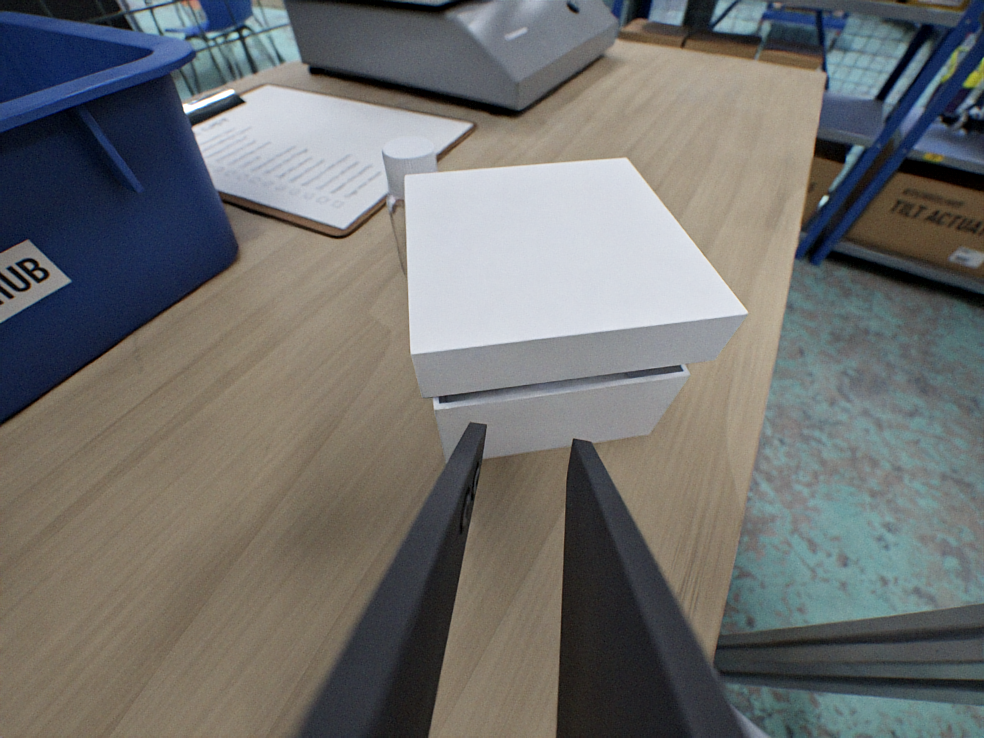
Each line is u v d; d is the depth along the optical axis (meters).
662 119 0.421
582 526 0.072
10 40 0.256
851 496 1.057
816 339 1.406
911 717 0.775
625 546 0.050
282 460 0.183
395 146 0.205
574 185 0.168
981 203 1.294
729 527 0.163
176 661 0.136
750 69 0.527
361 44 0.443
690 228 0.296
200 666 0.136
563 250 0.140
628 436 0.187
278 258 0.277
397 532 0.163
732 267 0.267
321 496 0.173
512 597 0.149
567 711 0.062
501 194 0.164
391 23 0.408
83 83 0.160
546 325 0.118
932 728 0.763
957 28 1.054
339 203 0.313
